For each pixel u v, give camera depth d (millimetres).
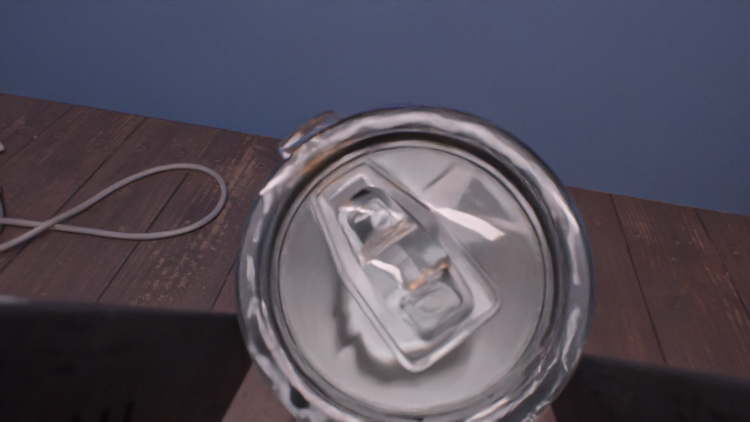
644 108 421
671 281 424
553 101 432
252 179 478
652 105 417
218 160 495
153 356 65
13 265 378
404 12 390
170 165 474
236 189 465
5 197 431
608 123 440
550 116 445
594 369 82
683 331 385
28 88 539
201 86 492
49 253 390
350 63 438
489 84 429
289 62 449
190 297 370
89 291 366
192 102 512
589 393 84
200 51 457
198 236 416
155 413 67
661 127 433
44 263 382
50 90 536
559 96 426
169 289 374
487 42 398
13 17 464
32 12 456
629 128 440
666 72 391
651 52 380
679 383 58
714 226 484
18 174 455
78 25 458
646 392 65
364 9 394
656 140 445
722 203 492
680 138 439
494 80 425
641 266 434
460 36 398
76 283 371
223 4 413
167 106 523
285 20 415
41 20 461
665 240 462
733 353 373
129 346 59
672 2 348
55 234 405
